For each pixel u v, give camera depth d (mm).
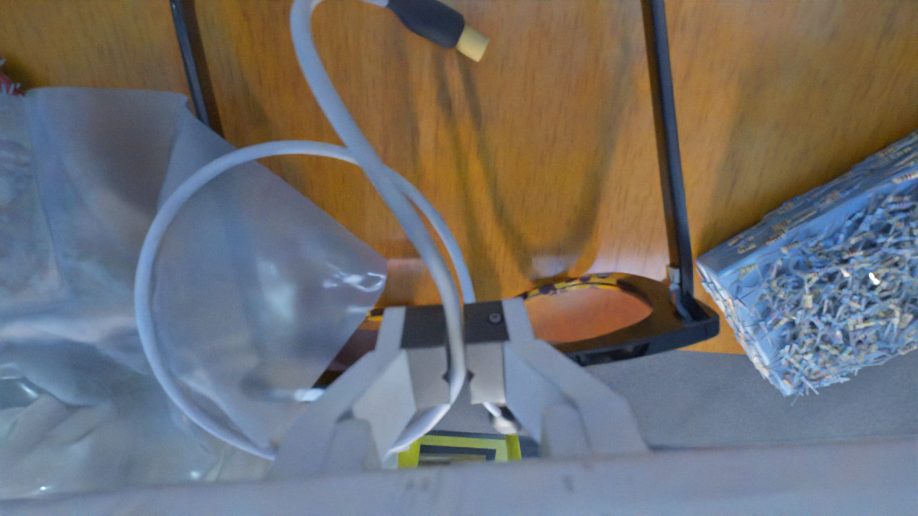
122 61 143
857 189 142
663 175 115
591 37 136
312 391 121
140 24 138
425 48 139
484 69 141
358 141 70
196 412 114
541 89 143
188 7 119
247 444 114
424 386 83
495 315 84
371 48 139
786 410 200
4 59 141
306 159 155
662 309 120
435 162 154
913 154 137
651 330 113
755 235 154
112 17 138
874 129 146
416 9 116
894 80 139
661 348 110
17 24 139
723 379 193
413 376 82
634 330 116
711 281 162
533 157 152
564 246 166
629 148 150
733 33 135
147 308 114
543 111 146
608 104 144
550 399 68
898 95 141
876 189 138
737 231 162
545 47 138
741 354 187
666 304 121
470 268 172
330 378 125
